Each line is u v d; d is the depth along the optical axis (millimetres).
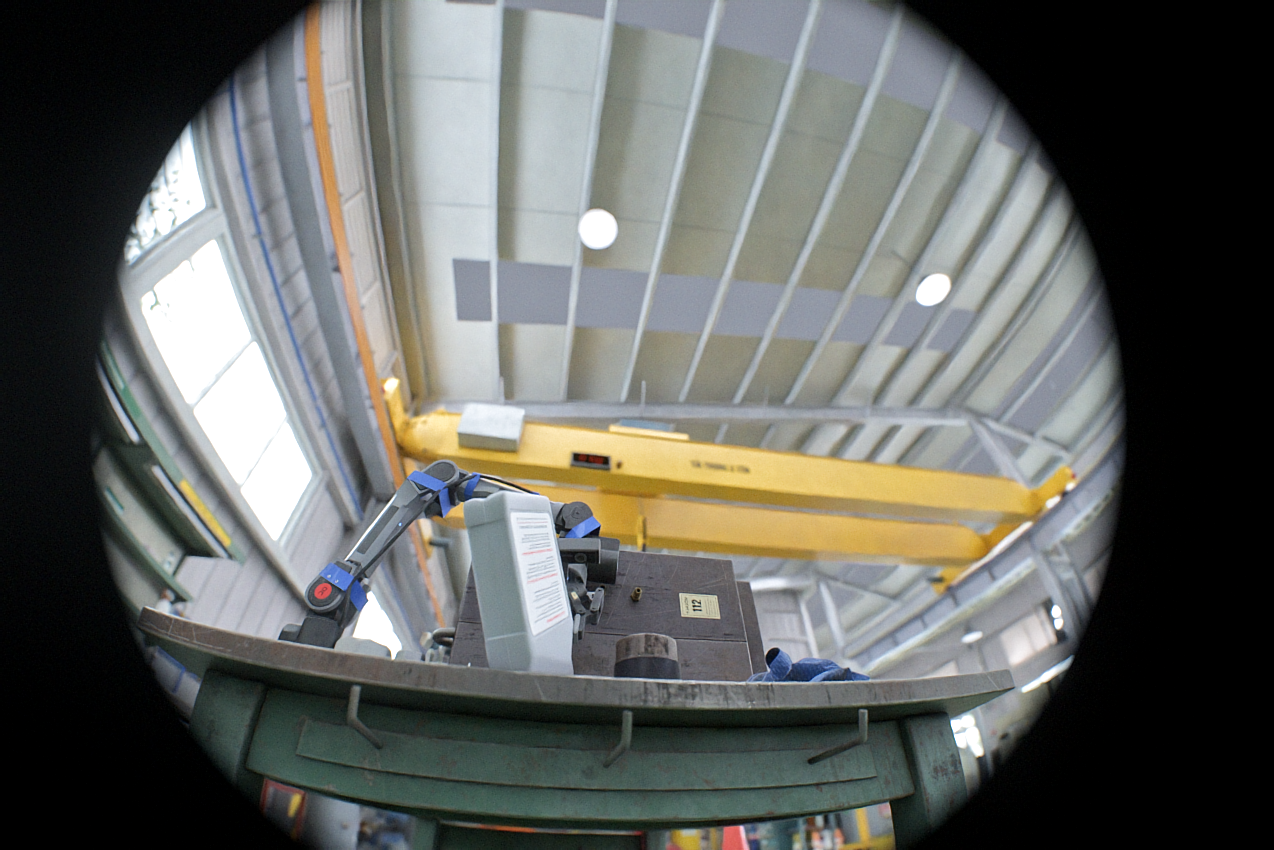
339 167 4137
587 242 5385
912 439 10818
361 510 5791
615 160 5393
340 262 3671
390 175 5083
